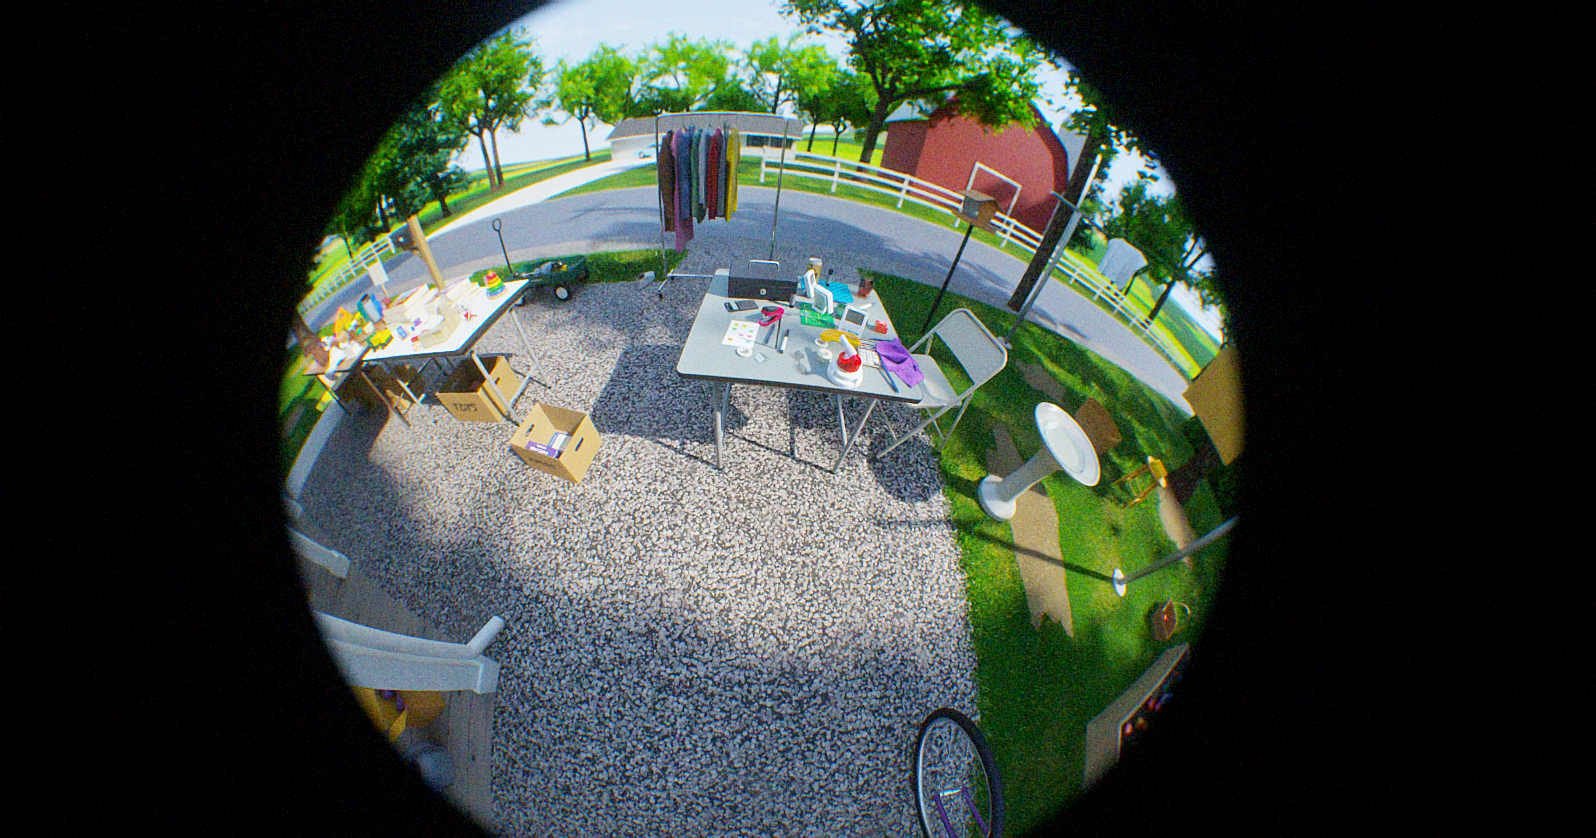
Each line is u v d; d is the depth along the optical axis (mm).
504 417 1546
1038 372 2511
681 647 991
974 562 1270
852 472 1550
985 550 1311
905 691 910
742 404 1763
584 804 495
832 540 1320
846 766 719
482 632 739
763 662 985
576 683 826
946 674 942
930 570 1246
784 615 1107
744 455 1553
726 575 1190
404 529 985
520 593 994
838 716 856
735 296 1149
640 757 689
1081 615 1028
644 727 771
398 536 948
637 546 1219
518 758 543
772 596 1152
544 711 717
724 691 902
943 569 1249
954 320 1319
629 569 1153
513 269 2994
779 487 1464
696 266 2915
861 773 694
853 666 983
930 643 1035
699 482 1441
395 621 681
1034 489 1570
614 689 845
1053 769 490
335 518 799
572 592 1050
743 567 1217
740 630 1057
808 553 1277
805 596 1159
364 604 630
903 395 901
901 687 922
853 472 1550
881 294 2915
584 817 452
